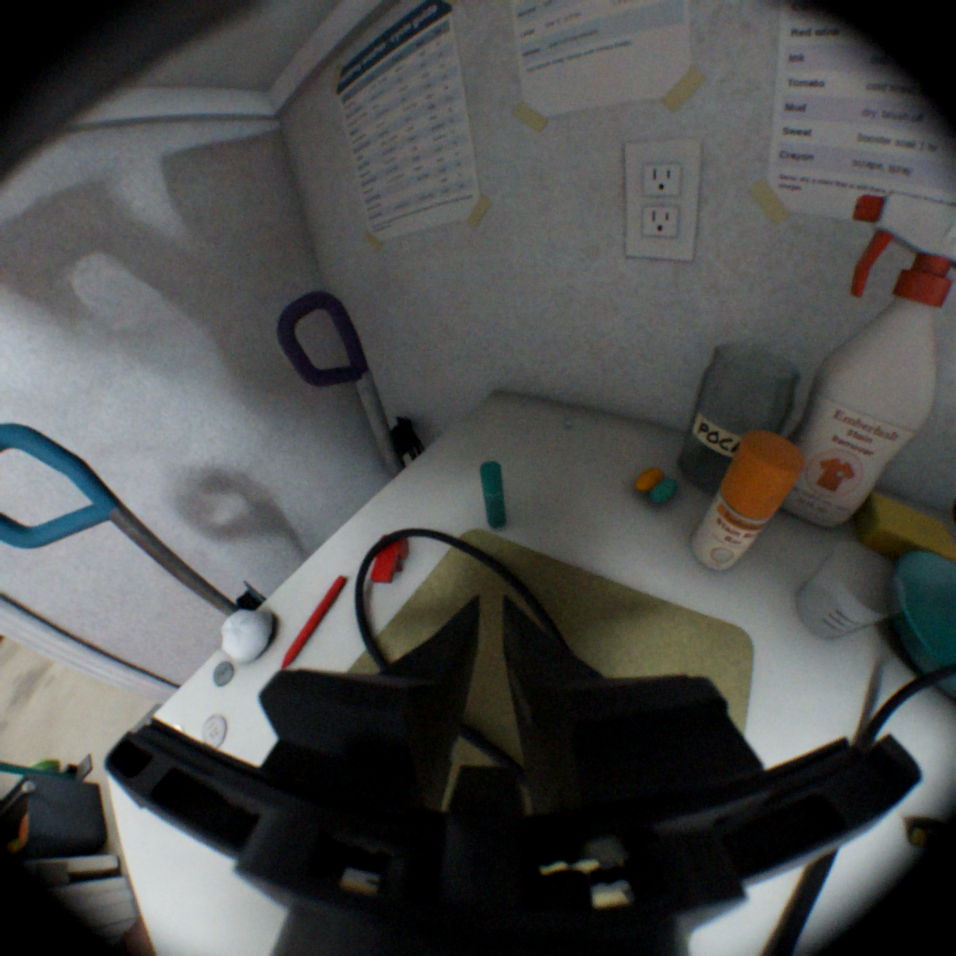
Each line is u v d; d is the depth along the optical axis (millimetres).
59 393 218
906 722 62
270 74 222
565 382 387
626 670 150
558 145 204
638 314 278
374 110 248
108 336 254
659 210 196
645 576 198
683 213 187
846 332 154
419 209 327
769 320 197
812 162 102
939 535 106
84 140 130
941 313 88
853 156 81
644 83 131
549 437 347
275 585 614
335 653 186
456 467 330
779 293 178
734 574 178
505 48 153
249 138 288
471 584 217
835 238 123
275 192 368
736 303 209
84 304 214
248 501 523
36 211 126
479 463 329
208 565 468
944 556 95
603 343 323
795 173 115
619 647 162
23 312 155
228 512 490
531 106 186
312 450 628
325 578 239
